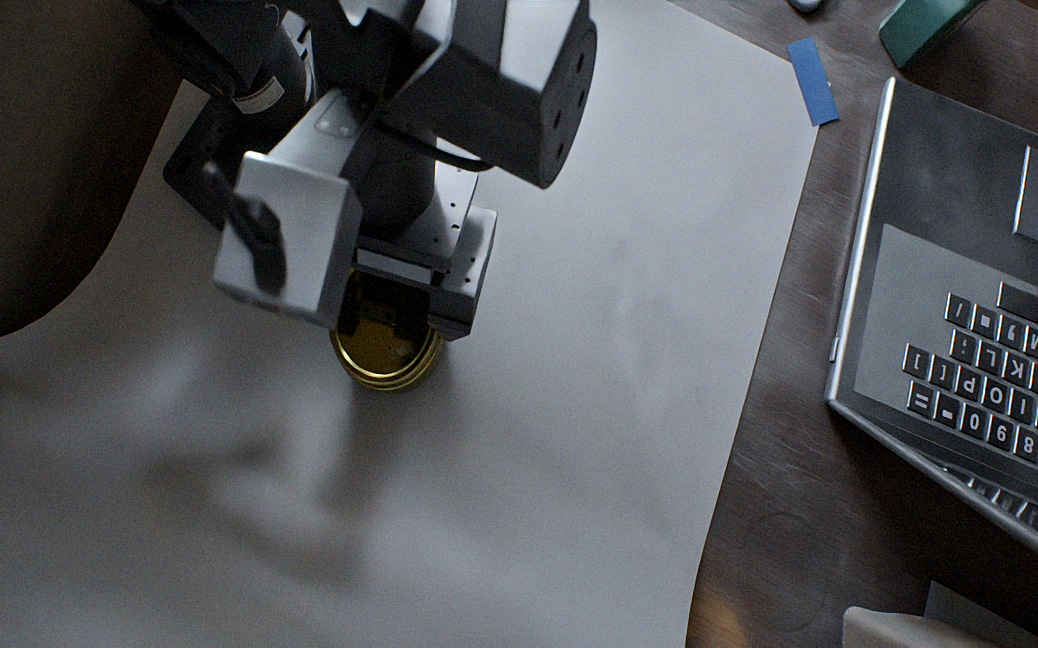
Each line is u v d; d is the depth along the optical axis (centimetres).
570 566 42.1
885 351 44.4
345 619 29.0
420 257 30.5
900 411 43.8
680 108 48.4
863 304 44.9
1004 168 46.5
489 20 21.3
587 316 45.9
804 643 43.1
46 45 44.0
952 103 47.2
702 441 44.8
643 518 43.9
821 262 46.9
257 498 37.4
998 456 43.5
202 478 36.6
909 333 44.6
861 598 43.6
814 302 46.5
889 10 50.0
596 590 41.7
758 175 47.7
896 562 43.9
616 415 45.0
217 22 33.7
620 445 44.7
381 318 40.1
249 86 37.2
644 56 48.9
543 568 41.6
